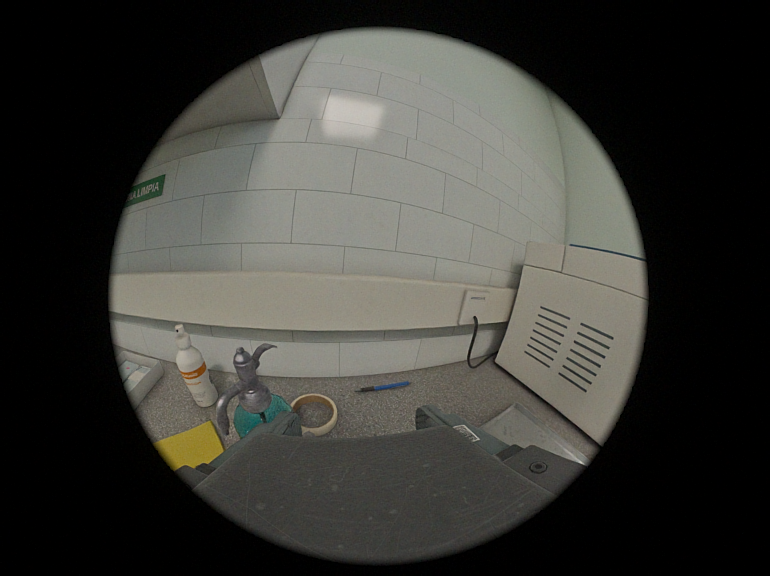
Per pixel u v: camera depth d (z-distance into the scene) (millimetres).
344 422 270
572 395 211
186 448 103
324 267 314
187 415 160
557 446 156
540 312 338
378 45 160
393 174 295
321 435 234
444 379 415
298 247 291
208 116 117
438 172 315
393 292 318
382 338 392
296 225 279
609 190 254
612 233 299
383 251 336
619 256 134
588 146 260
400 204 317
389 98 233
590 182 336
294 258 294
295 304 276
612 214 276
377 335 386
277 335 324
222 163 194
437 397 351
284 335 328
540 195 422
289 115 201
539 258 339
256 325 265
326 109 216
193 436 129
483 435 50
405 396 352
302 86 179
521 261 464
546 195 433
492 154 331
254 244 265
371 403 325
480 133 305
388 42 157
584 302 222
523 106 302
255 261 274
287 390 317
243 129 182
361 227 312
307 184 261
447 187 330
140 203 129
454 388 380
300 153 238
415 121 265
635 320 99
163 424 111
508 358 422
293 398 301
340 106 220
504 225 404
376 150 272
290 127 213
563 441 153
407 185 309
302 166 248
